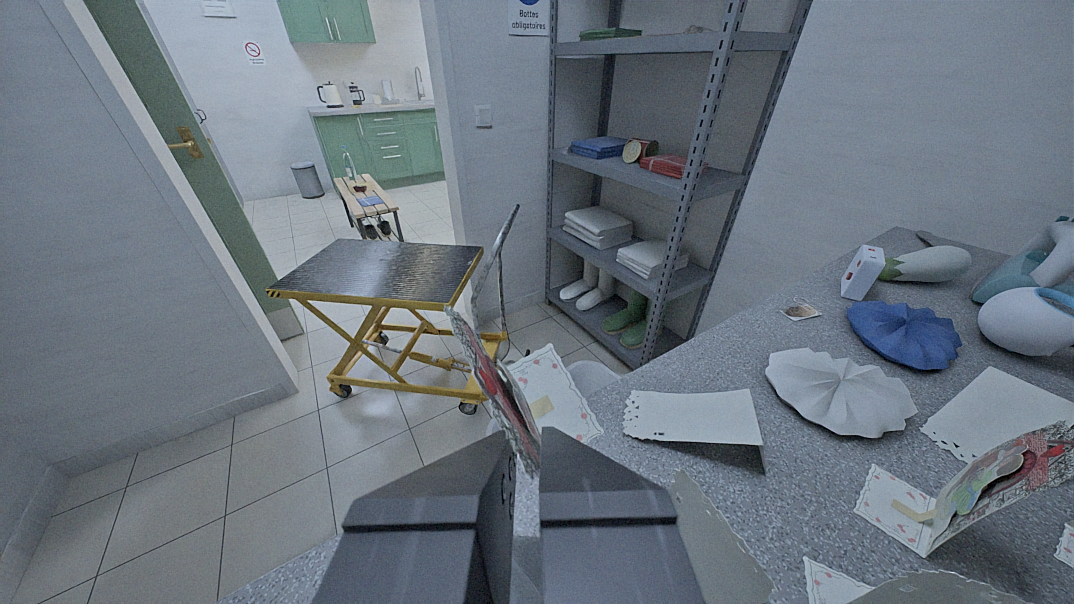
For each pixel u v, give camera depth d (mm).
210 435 1492
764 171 1261
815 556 340
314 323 2126
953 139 878
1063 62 726
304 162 3935
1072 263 583
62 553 1137
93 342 1191
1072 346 578
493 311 2101
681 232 1241
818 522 365
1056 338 509
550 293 2194
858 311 622
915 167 947
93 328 1174
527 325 2090
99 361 1225
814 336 607
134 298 1192
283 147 3973
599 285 2053
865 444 437
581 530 62
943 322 576
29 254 1018
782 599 313
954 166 890
